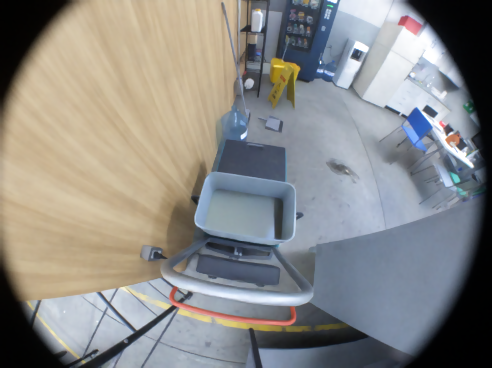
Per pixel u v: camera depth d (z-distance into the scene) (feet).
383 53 4.645
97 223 0.963
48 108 0.432
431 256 0.686
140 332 1.049
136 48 0.921
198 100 2.694
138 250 1.567
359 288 1.535
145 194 1.657
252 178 1.938
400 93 6.000
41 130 0.427
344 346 1.807
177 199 2.607
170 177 2.241
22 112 0.287
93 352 1.708
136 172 1.440
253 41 4.464
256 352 1.757
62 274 0.575
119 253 1.232
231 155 2.849
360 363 1.489
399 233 1.165
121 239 1.271
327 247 2.767
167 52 1.362
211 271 0.976
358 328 1.205
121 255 1.261
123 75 0.923
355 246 1.927
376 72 5.618
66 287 0.582
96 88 0.724
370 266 1.486
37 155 0.432
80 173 0.770
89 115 0.744
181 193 2.749
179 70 1.753
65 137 0.600
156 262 2.008
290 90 5.907
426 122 2.975
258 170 2.695
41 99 0.372
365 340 1.774
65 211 0.660
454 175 3.146
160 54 1.264
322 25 4.555
